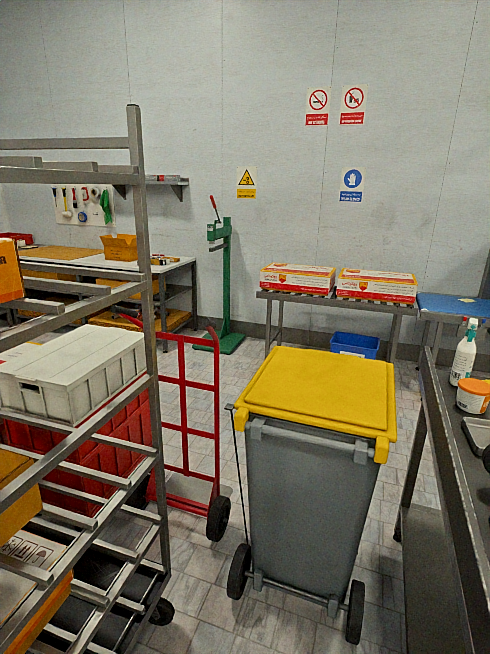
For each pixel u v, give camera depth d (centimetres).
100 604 107.0
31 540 105.3
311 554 141.6
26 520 95.7
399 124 316.2
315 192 355.5
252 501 141.6
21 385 158.6
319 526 134.9
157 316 419.9
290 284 322.7
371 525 193.0
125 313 157.2
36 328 70.9
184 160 386.9
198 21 340.8
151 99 377.6
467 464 103.7
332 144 337.6
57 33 387.3
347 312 382.7
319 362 152.4
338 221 357.1
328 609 146.0
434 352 291.0
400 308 295.2
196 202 397.4
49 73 404.5
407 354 376.4
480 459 105.8
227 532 187.4
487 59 284.6
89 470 114.3
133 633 125.6
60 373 157.9
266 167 362.7
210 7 334.0
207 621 149.1
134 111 90.3
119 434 189.6
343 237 360.3
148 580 142.5
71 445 84.2
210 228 345.9
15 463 97.7
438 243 335.6
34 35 396.1
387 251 351.5
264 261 394.0
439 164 316.1
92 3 366.1
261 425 119.9
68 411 153.1
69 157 429.8
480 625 60.5
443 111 303.6
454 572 76.9
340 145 335.7
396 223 341.4
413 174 324.6
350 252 362.7
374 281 300.1
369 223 348.8
